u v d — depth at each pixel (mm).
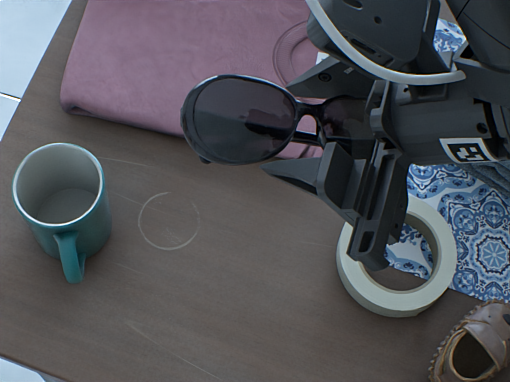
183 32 886
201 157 507
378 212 432
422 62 396
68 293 820
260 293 808
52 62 895
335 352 787
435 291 771
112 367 796
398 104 417
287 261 816
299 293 806
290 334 795
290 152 834
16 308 818
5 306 820
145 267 822
